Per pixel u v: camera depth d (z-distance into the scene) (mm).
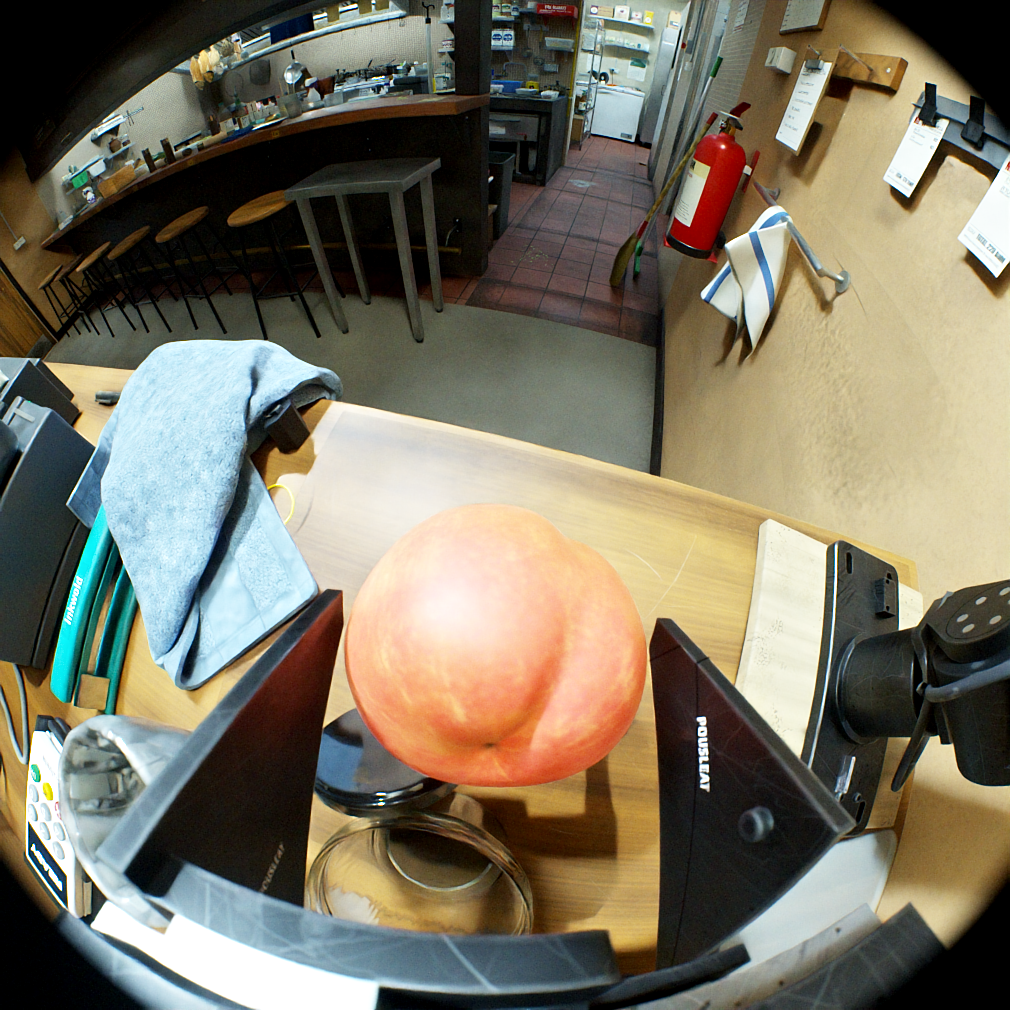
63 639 118
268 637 178
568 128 2471
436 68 2019
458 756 74
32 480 125
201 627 171
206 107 1939
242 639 170
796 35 259
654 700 89
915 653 107
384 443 233
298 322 1621
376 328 1590
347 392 1417
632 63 2881
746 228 712
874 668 129
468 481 224
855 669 143
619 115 3413
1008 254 84
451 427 240
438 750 72
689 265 1248
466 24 630
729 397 761
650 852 138
